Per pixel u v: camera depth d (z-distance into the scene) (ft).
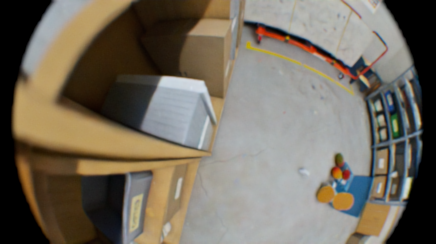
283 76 3.295
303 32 2.954
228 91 3.191
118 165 0.400
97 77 1.063
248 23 4.216
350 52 2.274
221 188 2.538
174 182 1.736
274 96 3.108
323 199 2.013
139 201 0.894
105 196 1.025
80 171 0.193
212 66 1.742
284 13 2.612
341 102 2.993
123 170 0.434
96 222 0.560
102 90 1.234
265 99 3.091
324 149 2.610
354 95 3.071
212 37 1.189
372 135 2.449
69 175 0.655
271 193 2.430
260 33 3.316
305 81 3.241
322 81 3.248
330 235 1.594
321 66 3.465
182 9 1.190
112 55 1.185
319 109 2.953
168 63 1.856
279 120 2.917
